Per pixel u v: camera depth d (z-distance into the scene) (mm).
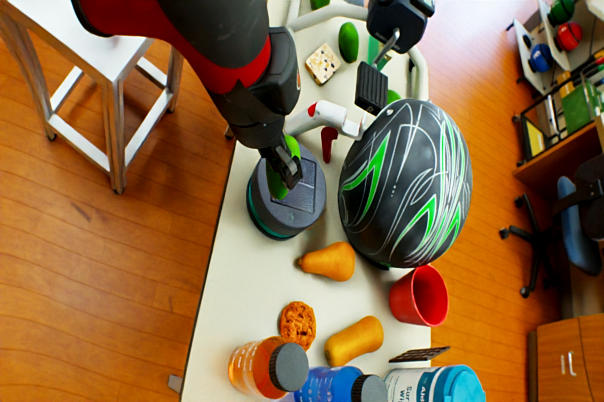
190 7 261
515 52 3159
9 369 984
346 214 739
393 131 642
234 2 273
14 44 819
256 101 355
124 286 1211
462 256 2026
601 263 1984
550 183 2486
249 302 651
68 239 1161
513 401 1916
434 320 741
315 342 688
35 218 1120
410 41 795
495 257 2164
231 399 592
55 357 1041
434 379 600
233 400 593
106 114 880
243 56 310
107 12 287
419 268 748
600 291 2158
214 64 311
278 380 423
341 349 658
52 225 1144
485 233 2180
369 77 808
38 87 961
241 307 642
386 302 791
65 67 1302
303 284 710
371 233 667
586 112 2152
